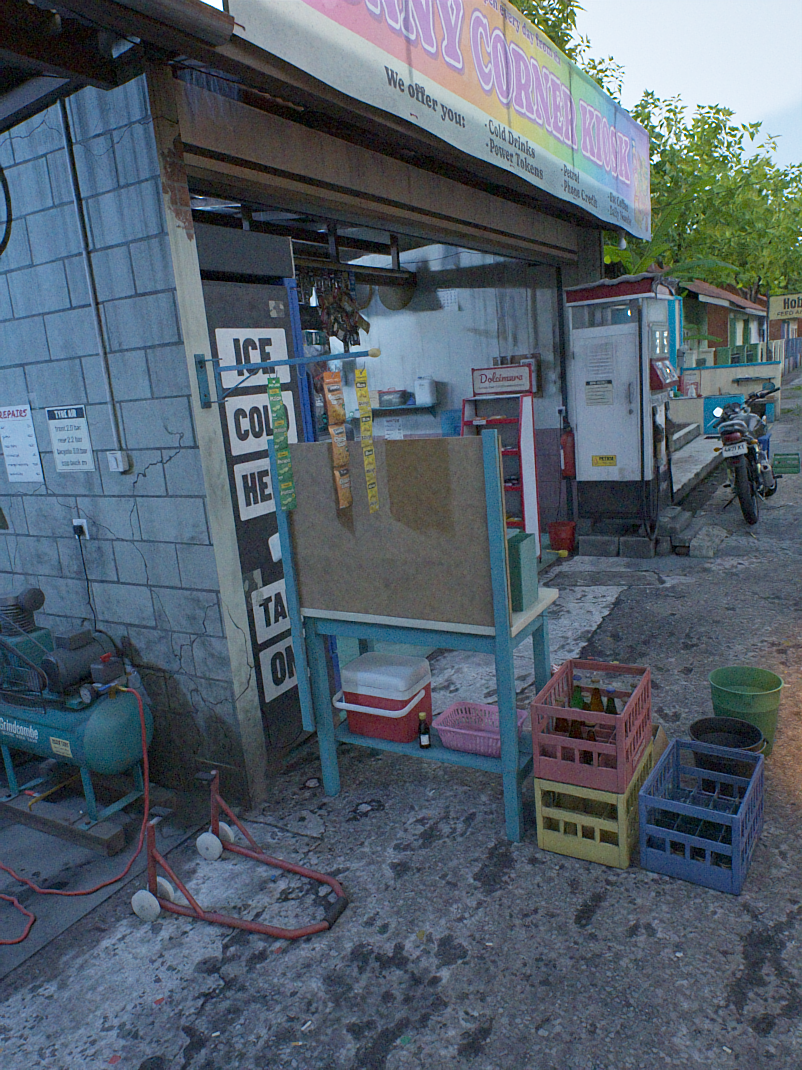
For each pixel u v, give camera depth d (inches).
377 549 103.96
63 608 131.04
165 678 121.67
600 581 219.90
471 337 284.99
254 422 120.71
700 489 340.13
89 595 125.20
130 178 101.90
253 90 122.39
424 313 292.41
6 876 107.42
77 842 113.02
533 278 268.44
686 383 623.43
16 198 114.00
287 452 102.98
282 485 102.70
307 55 94.11
